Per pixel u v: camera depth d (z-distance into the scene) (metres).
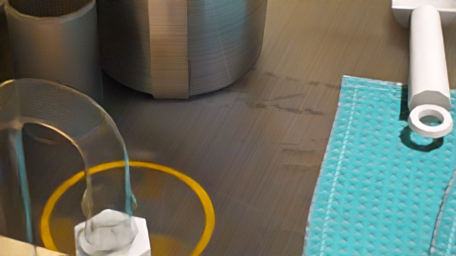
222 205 0.621
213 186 0.631
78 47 0.620
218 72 0.676
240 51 0.678
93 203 0.621
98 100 0.654
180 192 0.628
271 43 0.723
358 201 0.622
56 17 0.603
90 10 0.615
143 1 0.637
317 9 0.749
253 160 0.646
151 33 0.597
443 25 0.728
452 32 0.733
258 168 0.642
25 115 0.672
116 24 0.658
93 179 0.634
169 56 0.607
